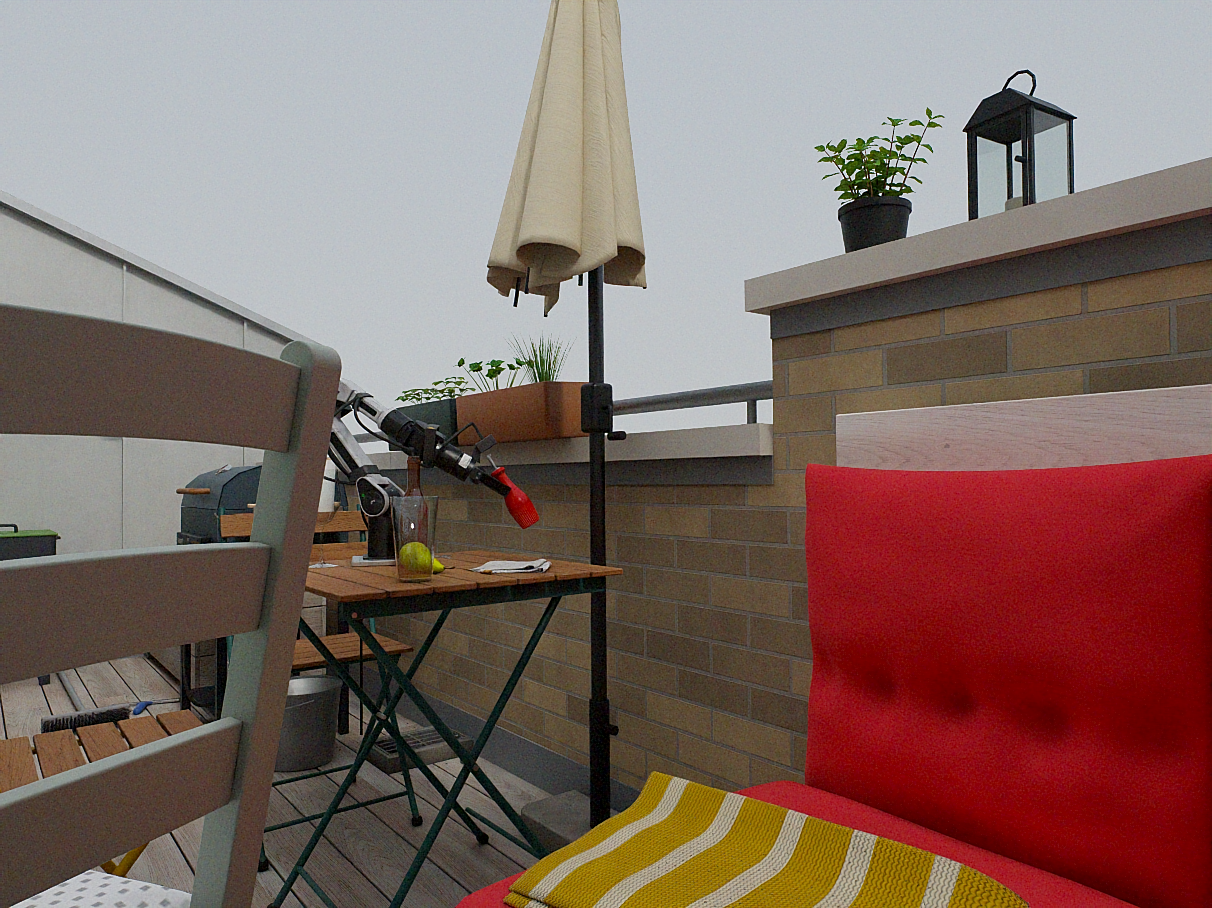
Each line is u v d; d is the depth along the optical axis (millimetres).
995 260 1310
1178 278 1120
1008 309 1302
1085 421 1127
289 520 756
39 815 582
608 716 1937
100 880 826
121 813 646
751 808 983
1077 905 887
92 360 553
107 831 637
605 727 1913
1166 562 928
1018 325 1290
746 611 1735
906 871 838
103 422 568
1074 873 971
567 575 1546
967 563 1074
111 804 636
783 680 1656
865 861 865
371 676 3324
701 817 1006
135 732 1401
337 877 1827
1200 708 921
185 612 668
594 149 1795
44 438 3958
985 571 1053
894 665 1161
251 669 767
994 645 1035
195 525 2867
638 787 2010
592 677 1940
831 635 1252
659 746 1951
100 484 4097
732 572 1768
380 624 3271
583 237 1776
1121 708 950
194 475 4364
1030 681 1014
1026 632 1008
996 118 1393
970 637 1060
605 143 1781
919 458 1323
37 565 547
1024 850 1013
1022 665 1012
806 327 1609
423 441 1736
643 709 1997
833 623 1248
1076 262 1218
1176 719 934
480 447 1770
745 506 1739
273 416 723
